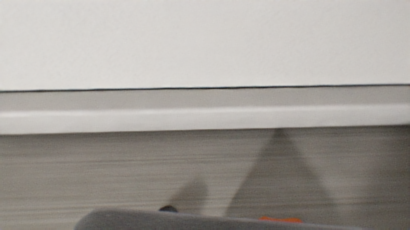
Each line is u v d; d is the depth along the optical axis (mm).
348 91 608
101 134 606
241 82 596
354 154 626
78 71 563
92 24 514
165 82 586
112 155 602
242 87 602
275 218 602
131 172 599
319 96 604
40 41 526
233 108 593
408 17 538
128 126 600
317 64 582
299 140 624
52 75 565
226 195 603
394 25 545
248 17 522
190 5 505
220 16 518
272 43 552
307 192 611
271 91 600
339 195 613
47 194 586
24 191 585
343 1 515
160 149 608
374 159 626
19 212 580
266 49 558
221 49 553
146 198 594
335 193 614
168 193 598
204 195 601
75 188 590
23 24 508
